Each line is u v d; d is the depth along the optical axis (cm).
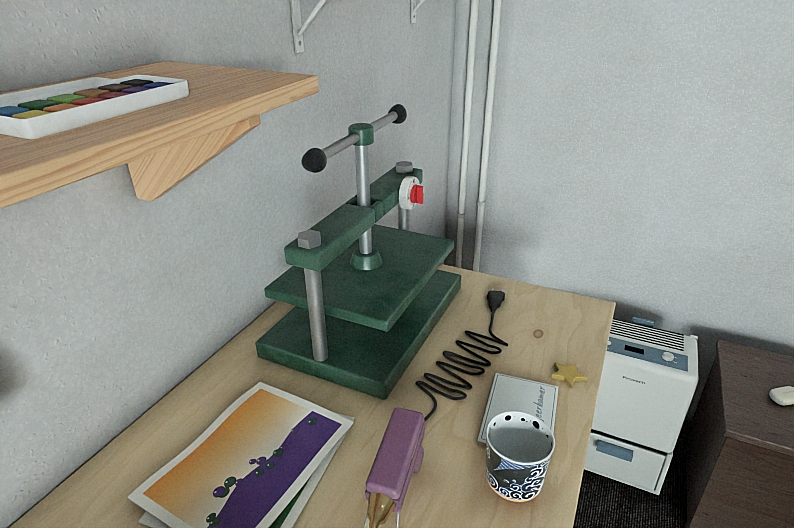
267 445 73.9
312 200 112.1
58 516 66.5
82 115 43.1
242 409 79.4
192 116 46.6
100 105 44.3
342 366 84.4
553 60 158.8
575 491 68.5
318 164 71.3
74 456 72.0
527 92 166.1
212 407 81.8
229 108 50.4
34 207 60.3
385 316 80.2
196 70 65.2
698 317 175.5
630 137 159.4
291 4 92.4
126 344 75.8
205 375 88.1
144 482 68.6
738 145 148.7
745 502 140.1
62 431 69.6
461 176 184.0
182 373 87.3
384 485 57.5
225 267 91.4
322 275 90.8
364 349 88.0
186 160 64.2
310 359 86.1
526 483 63.8
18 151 38.0
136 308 76.0
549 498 67.7
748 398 140.7
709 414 155.9
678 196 161.2
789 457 129.2
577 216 177.3
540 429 67.6
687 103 149.3
